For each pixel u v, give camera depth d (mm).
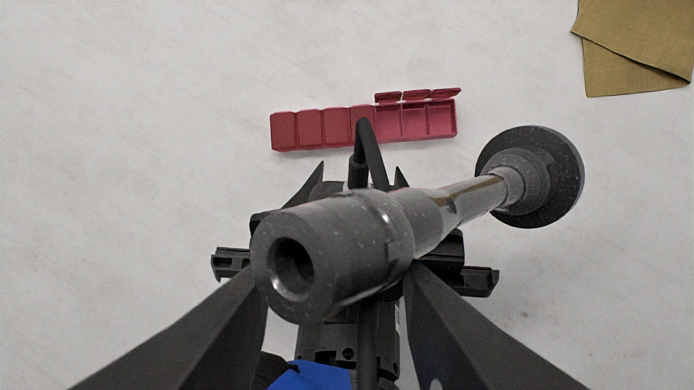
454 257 274
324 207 98
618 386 387
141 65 428
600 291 391
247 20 422
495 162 197
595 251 393
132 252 422
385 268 103
